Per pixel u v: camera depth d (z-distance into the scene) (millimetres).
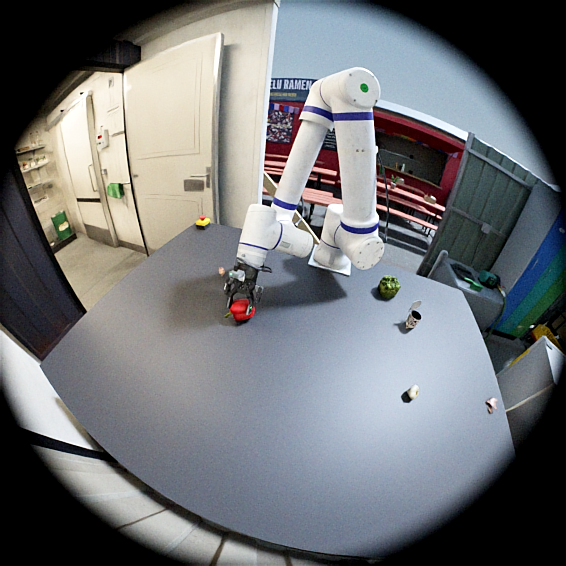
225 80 927
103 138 1307
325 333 726
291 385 566
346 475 354
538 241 898
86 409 371
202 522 464
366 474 350
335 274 1002
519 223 1155
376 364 629
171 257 1004
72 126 1234
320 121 544
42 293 884
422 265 2114
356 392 551
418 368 609
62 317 1094
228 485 324
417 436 415
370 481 332
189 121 1043
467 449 337
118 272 1958
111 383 465
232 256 1047
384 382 574
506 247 1374
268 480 346
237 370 589
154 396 476
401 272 1083
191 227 1279
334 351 668
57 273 1004
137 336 622
